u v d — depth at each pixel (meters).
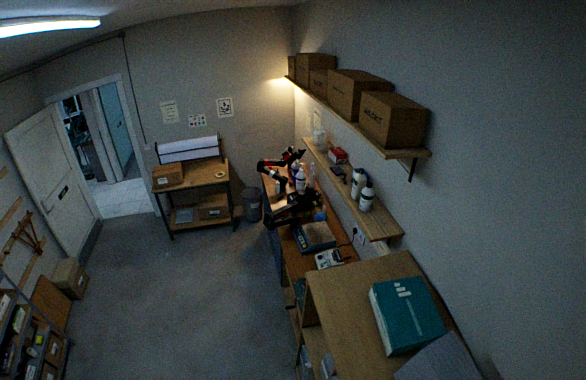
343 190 1.596
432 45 0.782
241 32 2.498
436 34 0.735
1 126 1.690
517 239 0.567
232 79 2.829
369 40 1.224
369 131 1.084
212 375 2.003
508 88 0.504
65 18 0.803
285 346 2.217
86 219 3.267
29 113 2.158
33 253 2.163
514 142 0.538
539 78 0.376
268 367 2.059
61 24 0.788
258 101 3.047
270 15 2.414
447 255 0.941
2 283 1.579
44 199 2.343
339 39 1.574
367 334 0.900
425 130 0.984
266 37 2.573
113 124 4.405
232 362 2.107
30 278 2.029
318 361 1.306
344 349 0.863
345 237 2.050
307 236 1.989
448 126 0.835
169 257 3.166
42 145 2.311
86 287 2.756
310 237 1.978
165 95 2.796
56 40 1.355
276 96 3.040
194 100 2.905
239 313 2.526
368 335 0.896
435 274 1.028
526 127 0.477
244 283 2.825
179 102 2.884
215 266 3.034
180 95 2.834
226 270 2.981
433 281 1.044
